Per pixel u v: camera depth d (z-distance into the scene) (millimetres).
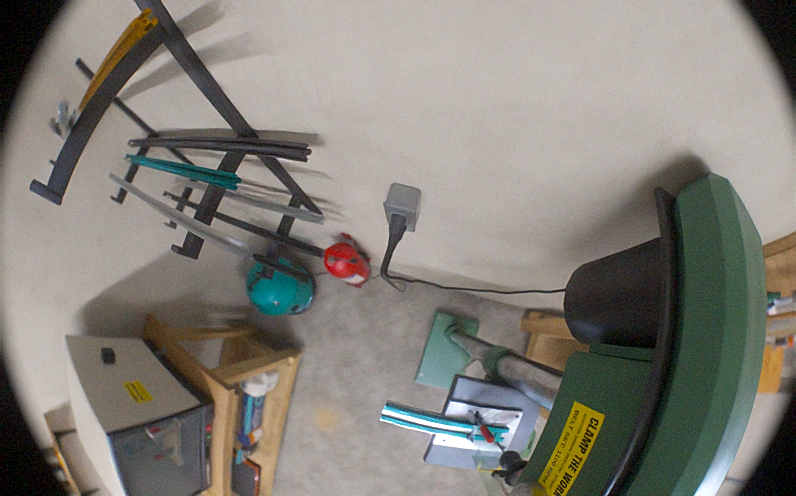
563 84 130
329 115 262
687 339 76
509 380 464
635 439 78
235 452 965
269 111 272
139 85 187
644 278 162
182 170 285
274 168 432
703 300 70
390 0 109
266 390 1028
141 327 584
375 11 120
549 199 285
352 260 813
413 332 1423
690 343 72
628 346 187
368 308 1470
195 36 126
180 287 840
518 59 128
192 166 284
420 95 200
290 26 136
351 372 1360
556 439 191
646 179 162
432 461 460
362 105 233
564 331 905
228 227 1135
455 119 217
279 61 180
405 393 1317
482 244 547
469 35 124
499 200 339
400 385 1333
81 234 268
